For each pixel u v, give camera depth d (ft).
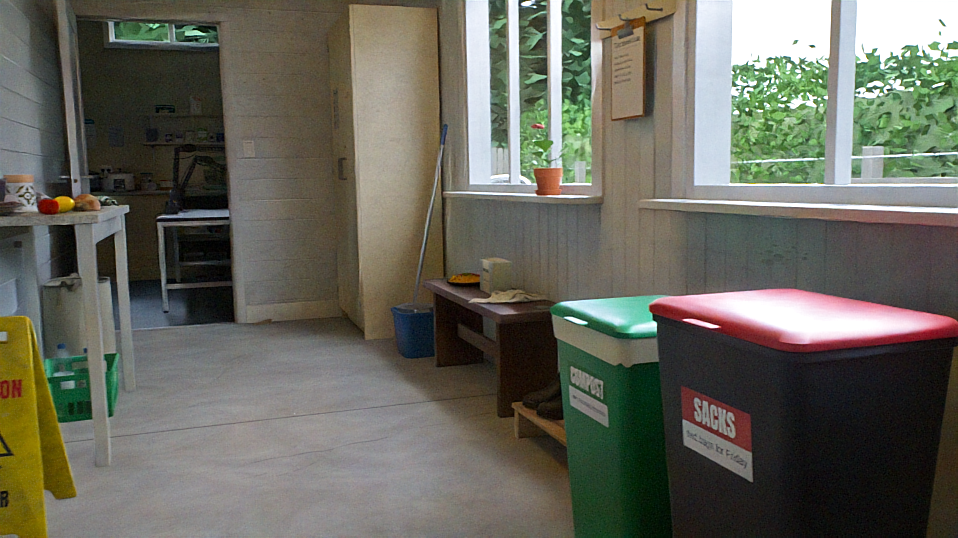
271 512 7.881
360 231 15.972
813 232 6.494
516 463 9.082
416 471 8.894
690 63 7.953
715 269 7.771
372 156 15.886
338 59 16.976
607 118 9.662
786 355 4.141
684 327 4.987
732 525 4.787
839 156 6.437
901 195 5.653
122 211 11.531
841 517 4.390
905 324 4.335
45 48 15.500
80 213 9.225
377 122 15.848
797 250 6.690
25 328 7.507
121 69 27.645
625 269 9.465
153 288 24.814
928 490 4.570
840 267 6.239
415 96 16.038
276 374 13.480
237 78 17.829
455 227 15.851
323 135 18.557
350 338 16.408
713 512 4.964
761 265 7.123
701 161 8.006
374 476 8.771
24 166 13.025
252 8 17.783
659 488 6.117
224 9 17.597
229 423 10.804
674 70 8.167
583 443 6.658
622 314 6.222
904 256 5.668
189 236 27.142
